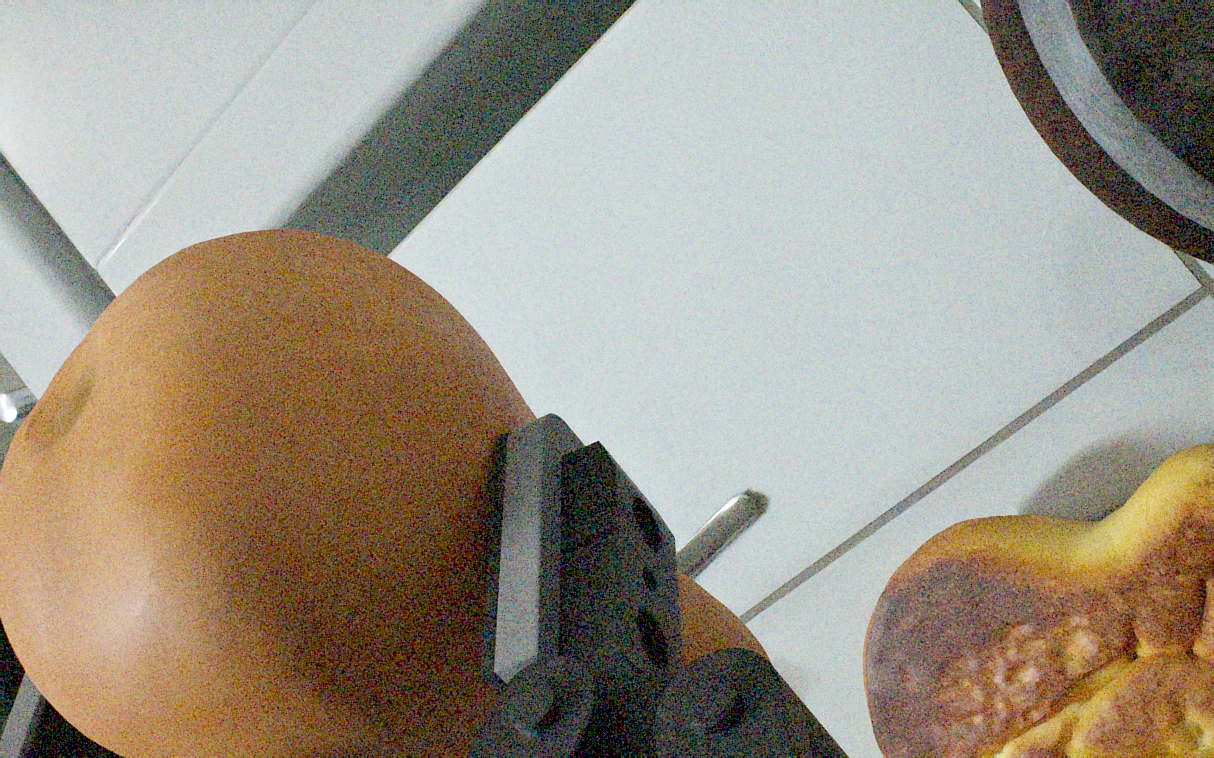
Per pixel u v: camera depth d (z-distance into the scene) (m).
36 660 0.156
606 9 0.485
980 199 0.357
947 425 0.374
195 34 0.436
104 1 0.447
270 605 0.145
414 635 0.155
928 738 0.354
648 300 0.399
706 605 0.202
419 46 0.408
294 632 0.146
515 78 0.481
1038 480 0.368
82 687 0.154
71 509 0.151
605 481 0.154
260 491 0.144
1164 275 0.345
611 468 0.155
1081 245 0.351
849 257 0.374
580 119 0.394
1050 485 0.367
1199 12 0.170
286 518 0.145
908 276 0.369
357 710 0.156
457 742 0.171
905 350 0.374
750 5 0.368
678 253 0.392
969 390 0.370
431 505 0.154
